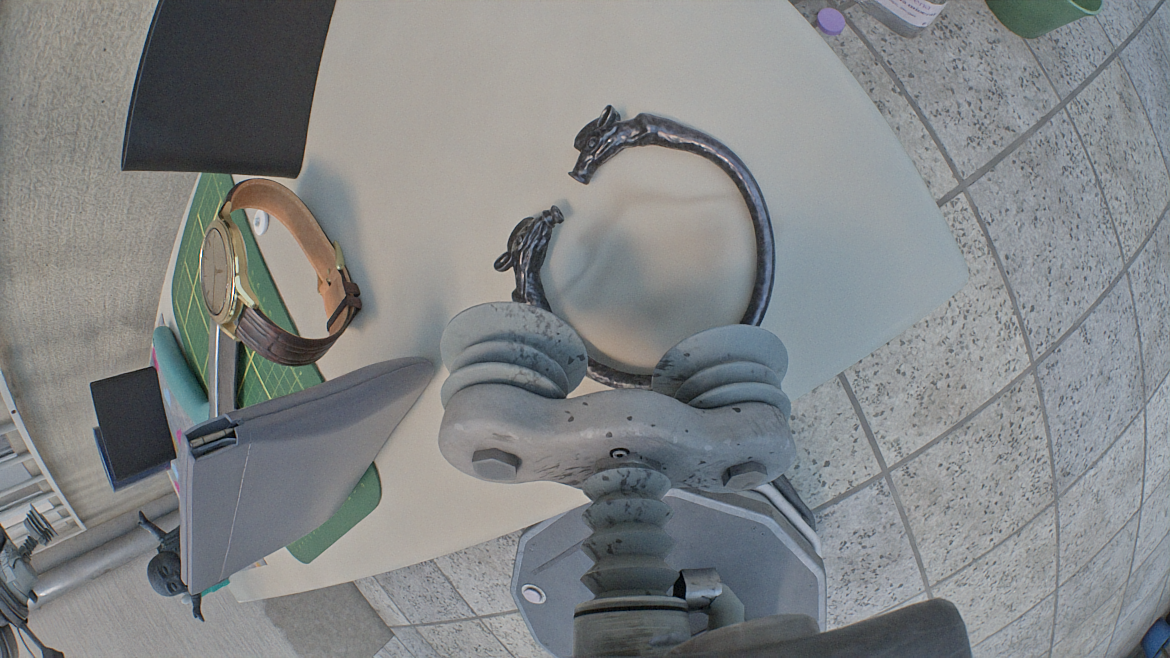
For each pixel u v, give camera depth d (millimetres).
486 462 70
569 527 605
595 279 134
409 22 142
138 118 82
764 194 114
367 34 149
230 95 120
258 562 275
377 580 1227
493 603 1044
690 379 85
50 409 224
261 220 184
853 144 103
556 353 85
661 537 60
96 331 257
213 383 211
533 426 69
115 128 149
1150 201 333
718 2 107
